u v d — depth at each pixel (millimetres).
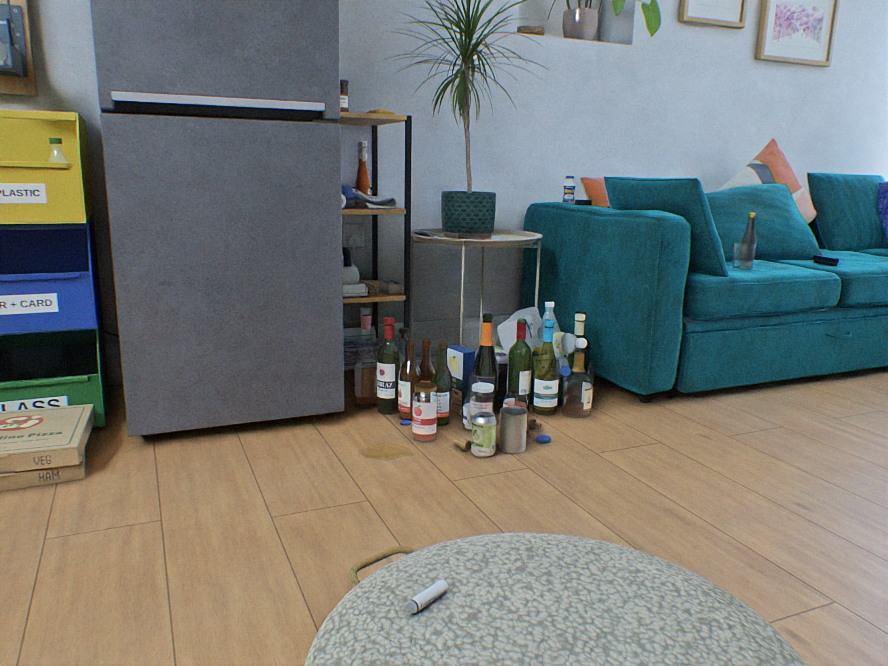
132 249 1798
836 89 3531
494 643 549
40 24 2172
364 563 721
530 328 2303
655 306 2240
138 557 1391
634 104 3082
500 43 2777
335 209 1982
